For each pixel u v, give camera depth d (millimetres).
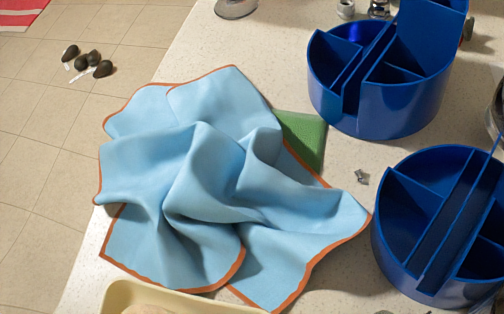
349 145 399
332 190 335
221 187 340
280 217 342
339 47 434
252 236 312
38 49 1787
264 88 443
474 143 404
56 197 1255
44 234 1150
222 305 273
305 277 301
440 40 368
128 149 348
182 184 299
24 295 1009
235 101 414
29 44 1815
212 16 520
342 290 308
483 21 530
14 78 1644
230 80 430
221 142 343
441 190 366
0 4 2074
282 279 309
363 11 532
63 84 1628
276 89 442
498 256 277
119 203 343
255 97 419
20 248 1105
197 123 353
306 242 288
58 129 1461
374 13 502
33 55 1756
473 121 422
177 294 274
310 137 401
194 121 376
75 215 1220
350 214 325
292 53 478
